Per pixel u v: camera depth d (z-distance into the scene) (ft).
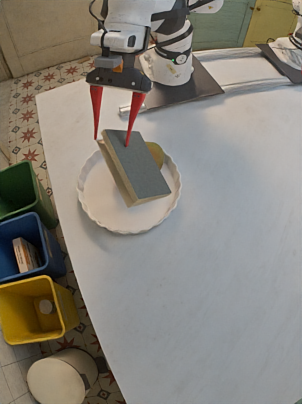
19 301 3.572
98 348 3.836
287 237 2.213
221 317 1.945
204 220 2.270
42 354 3.727
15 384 2.451
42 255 4.423
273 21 5.722
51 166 2.456
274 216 2.293
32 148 5.316
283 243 2.191
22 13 4.501
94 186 2.350
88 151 2.524
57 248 4.172
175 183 2.354
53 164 2.465
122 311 1.961
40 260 4.269
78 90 2.872
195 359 1.807
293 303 1.970
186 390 1.696
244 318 1.936
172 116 2.715
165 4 1.362
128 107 2.629
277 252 2.158
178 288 2.041
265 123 2.736
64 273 4.202
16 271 3.859
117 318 1.938
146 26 1.250
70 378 2.595
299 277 2.062
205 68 2.908
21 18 4.624
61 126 2.651
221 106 2.804
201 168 2.470
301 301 1.973
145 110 2.720
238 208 2.319
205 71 2.883
